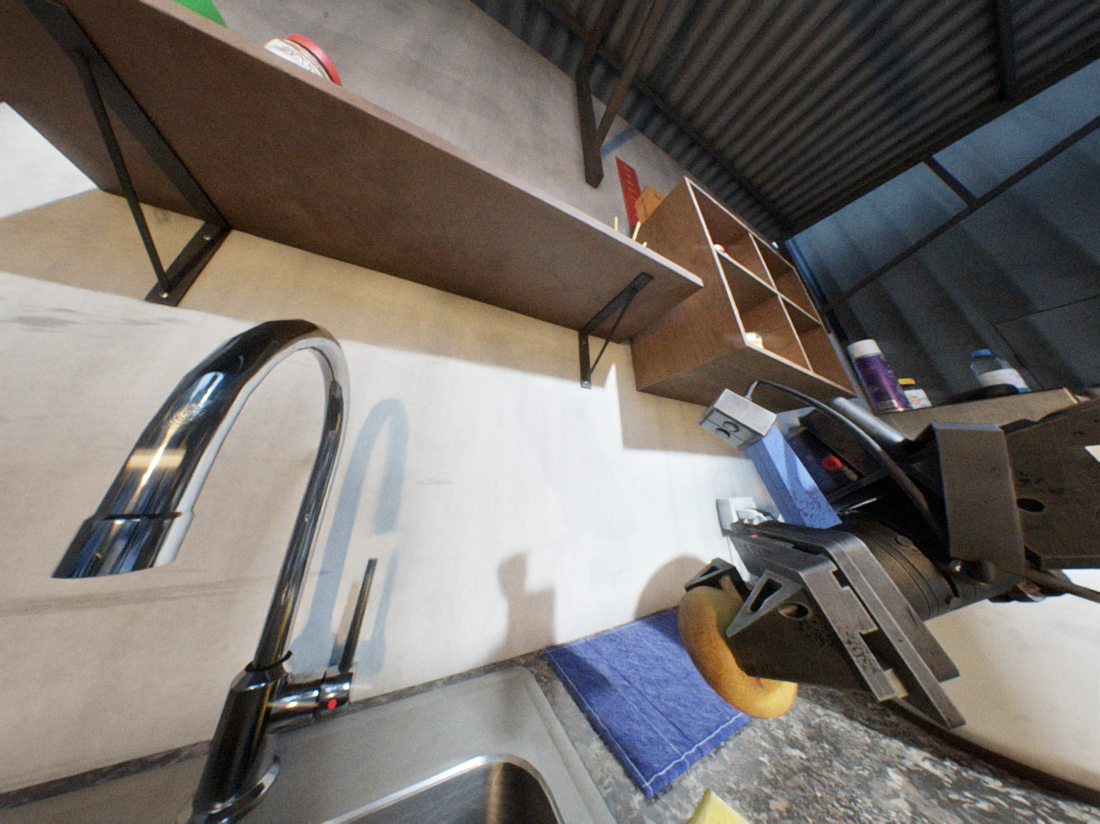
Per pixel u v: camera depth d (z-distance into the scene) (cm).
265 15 49.8
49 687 18.0
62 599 19.6
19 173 26.3
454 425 40.1
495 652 32.3
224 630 23.1
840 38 112.5
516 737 21.9
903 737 21.3
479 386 44.3
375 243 37.3
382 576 29.9
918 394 70.0
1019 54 110.6
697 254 52.2
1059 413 10.4
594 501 46.9
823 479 17.0
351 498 31.1
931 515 12.3
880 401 68.8
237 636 23.3
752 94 132.3
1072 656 17.1
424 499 34.8
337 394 24.8
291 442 30.2
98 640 19.7
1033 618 18.4
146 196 29.9
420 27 75.5
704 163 166.9
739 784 18.3
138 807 15.6
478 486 38.6
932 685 9.3
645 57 123.6
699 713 24.1
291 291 35.6
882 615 10.4
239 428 28.4
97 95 20.0
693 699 25.7
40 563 19.6
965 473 11.5
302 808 16.3
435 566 32.7
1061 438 9.8
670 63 124.4
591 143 91.2
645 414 61.2
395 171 28.2
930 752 20.0
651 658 32.1
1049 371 118.4
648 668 30.4
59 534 20.5
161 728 19.7
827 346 72.4
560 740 21.5
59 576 7.0
